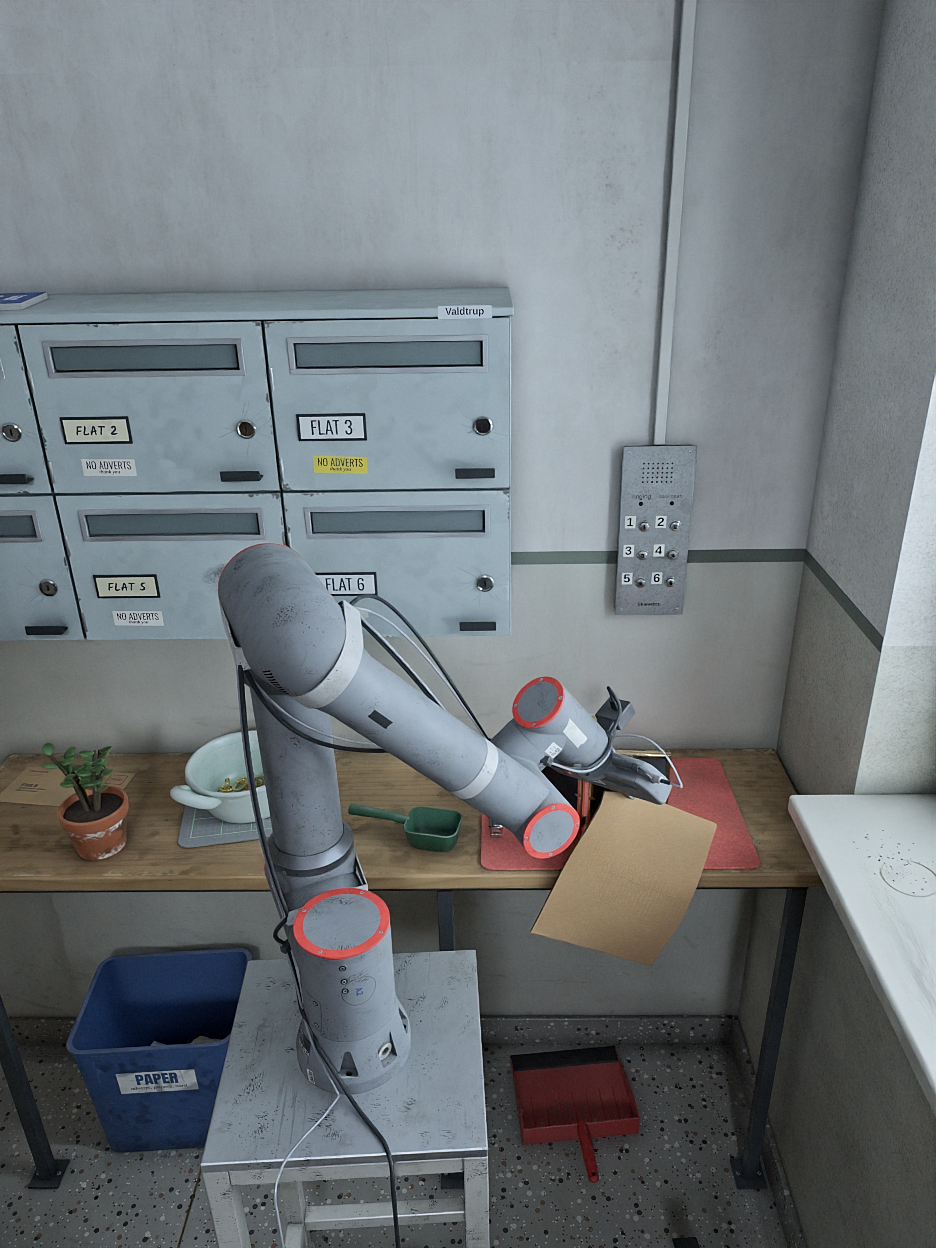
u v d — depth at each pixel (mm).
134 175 1354
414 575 1350
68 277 1416
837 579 1447
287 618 939
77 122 1325
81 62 1293
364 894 1151
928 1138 1160
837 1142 1471
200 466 1283
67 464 1283
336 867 1184
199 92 1307
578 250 1392
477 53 1283
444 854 1500
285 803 1137
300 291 1402
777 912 1773
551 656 1689
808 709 1587
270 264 1405
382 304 1227
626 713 1345
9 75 1301
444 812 1540
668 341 1434
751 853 1483
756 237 1381
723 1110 1947
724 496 1555
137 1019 2007
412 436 1261
